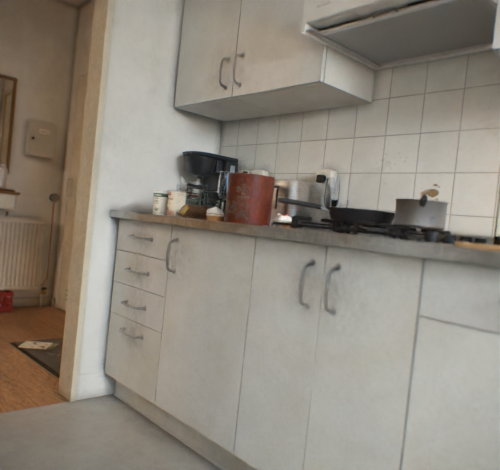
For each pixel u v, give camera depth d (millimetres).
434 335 1172
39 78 4113
